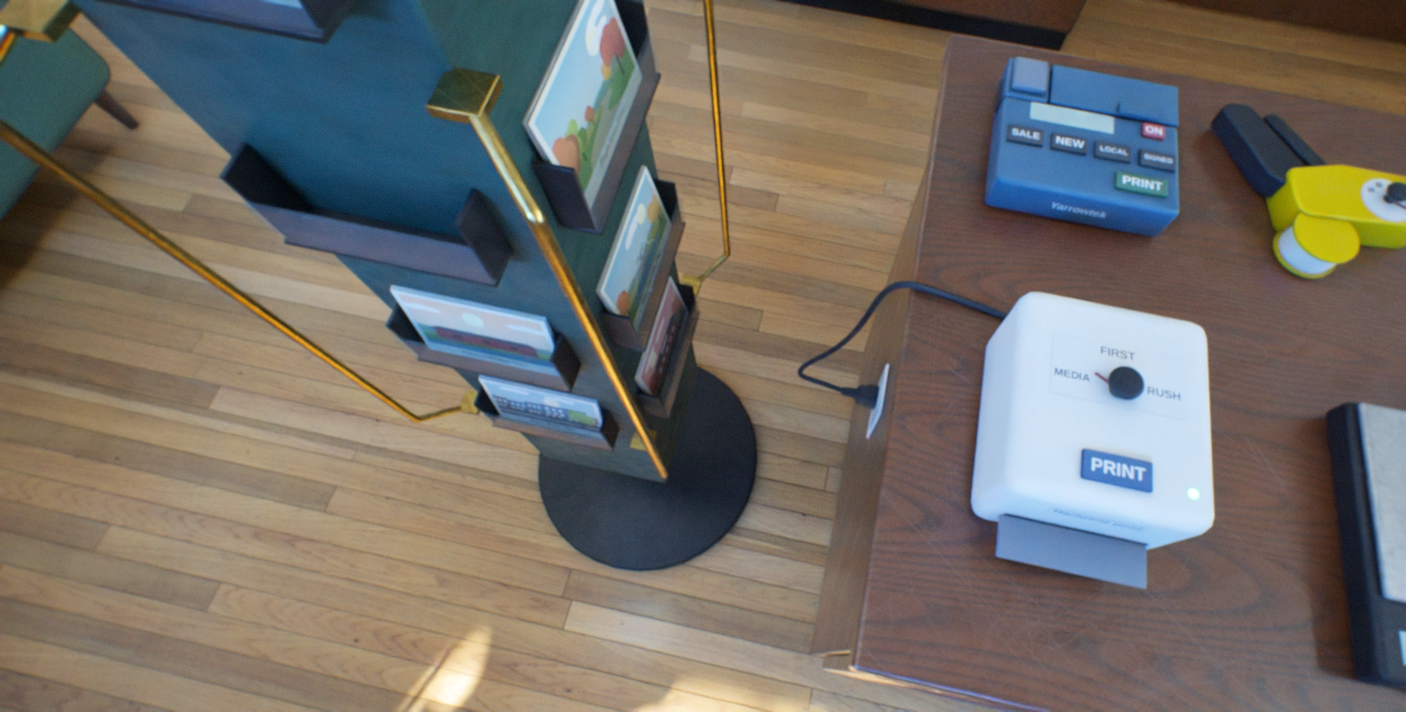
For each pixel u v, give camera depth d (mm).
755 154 1884
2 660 1339
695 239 1770
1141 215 678
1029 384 519
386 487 1495
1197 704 538
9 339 1600
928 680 539
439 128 404
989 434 564
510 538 1461
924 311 668
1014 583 570
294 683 1340
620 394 593
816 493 1522
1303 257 680
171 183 1784
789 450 1558
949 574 571
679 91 1963
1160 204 668
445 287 617
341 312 1657
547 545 1458
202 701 1323
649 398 872
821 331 1678
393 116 403
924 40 2074
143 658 1348
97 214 1740
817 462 1549
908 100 1978
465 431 1550
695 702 1350
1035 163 683
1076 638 555
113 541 1432
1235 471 614
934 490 598
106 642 1357
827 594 1174
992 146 728
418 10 325
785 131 1919
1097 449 500
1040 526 546
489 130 351
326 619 1387
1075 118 707
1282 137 735
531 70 440
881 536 581
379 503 1481
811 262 1754
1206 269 697
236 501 1473
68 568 1409
